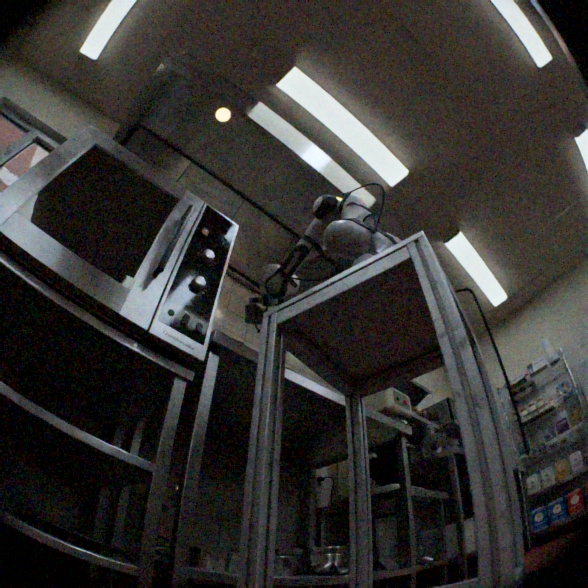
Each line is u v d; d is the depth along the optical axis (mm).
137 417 1098
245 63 2094
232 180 2278
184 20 1821
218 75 1733
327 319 789
